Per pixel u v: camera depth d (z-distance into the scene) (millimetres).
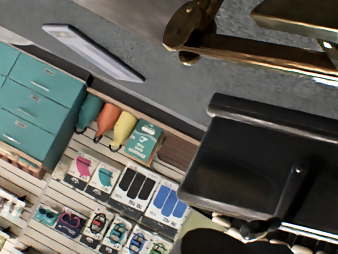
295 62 106
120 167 5257
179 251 69
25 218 5177
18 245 5132
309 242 405
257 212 408
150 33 381
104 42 498
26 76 4909
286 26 72
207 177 450
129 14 365
